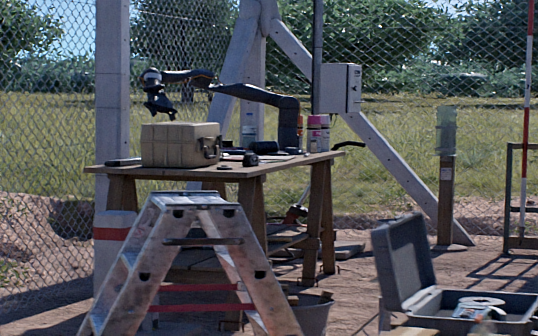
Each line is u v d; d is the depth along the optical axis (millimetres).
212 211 3462
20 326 4781
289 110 5872
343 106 6681
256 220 4965
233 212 3490
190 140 4728
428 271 2794
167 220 3442
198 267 4759
